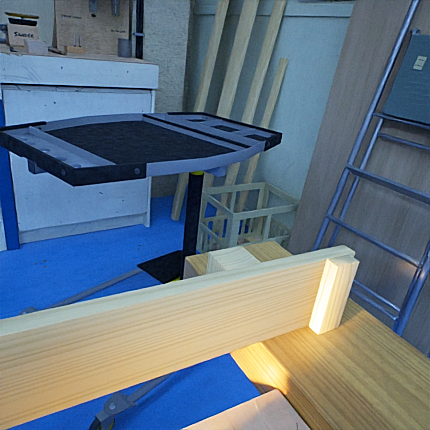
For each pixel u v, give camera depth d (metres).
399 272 1.415
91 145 1.012
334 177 1.619
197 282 0.411
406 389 0.452
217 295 0.419
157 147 1.066
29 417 0.362
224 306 0.432
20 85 1.571
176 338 0.416
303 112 1.854
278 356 0.478
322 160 1.663
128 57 1.961
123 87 1.851
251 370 0.523
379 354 0.501
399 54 1.343
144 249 1.961
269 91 2.031
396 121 1.373
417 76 1.236
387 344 0.521
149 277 1.740
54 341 0.340
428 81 1.208
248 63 2.139
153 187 2.564
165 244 2.032
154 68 1.802
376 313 1.510
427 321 1.345
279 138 1.295
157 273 1.598
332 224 1.649
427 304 1.339
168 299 0.385
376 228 1.477
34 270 1.692
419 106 1.232
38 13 2.060
